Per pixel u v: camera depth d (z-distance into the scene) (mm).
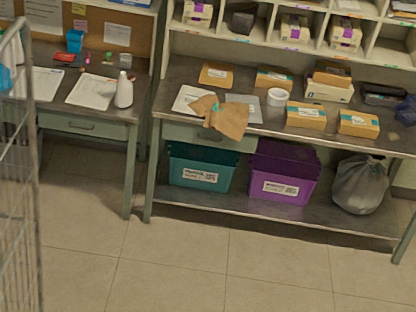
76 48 3304
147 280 3095
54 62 3208
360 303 3189
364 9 2872
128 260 3181
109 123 2964
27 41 1662
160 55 3410
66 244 3205
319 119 2938
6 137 3307
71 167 3695
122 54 3222
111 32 3310
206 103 2954
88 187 3577
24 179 3525
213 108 2875
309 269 3323
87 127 2991
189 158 3277
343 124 2940
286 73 3251
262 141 3504
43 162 3693
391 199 3616
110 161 3794
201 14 2910
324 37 3091
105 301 2957
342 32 2909
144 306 2967
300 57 3310
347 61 3302
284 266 3312
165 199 3319
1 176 3524
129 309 2940
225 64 3328
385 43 3140
